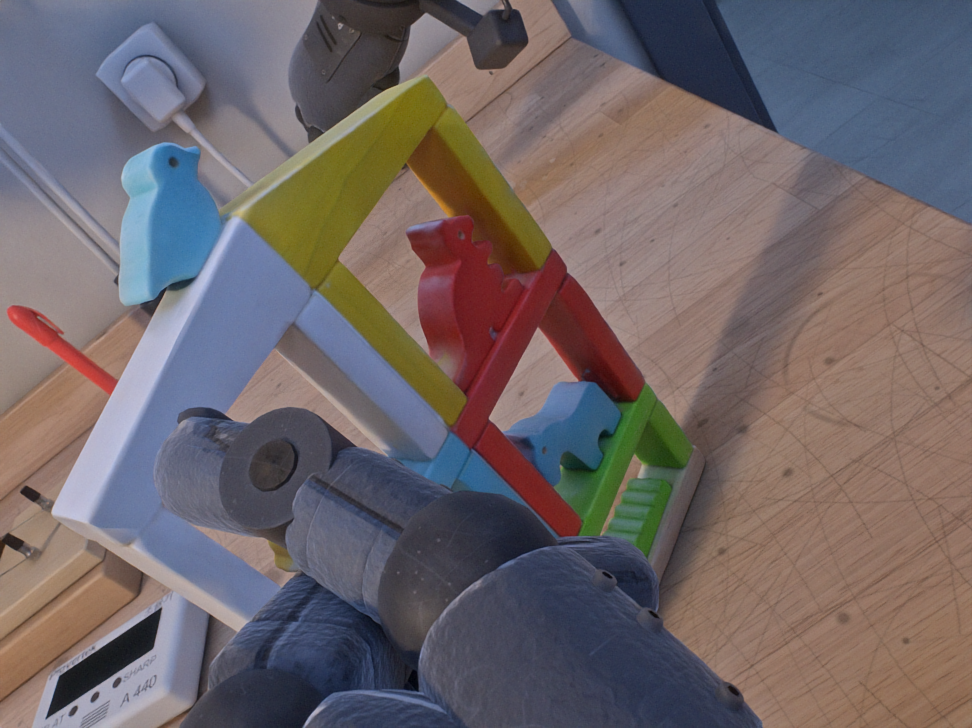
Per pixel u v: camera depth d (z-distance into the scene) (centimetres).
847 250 35.2
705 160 46.5
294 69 46.5
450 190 24.1
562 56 70.8
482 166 23.4
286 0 67.1
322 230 19.5
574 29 74.0
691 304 39.0
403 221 67.3
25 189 69.3
